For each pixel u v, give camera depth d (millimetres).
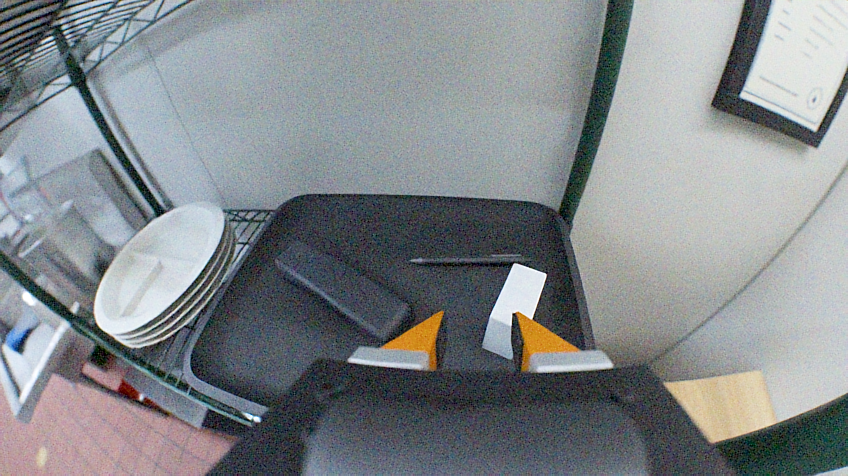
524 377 74
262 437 52
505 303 207
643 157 303
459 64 270
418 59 272
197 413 681
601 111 247
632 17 190
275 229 363
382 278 307
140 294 280
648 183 328
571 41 227
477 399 67
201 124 358
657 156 296
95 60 251
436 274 306
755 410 292
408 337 121
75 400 908
